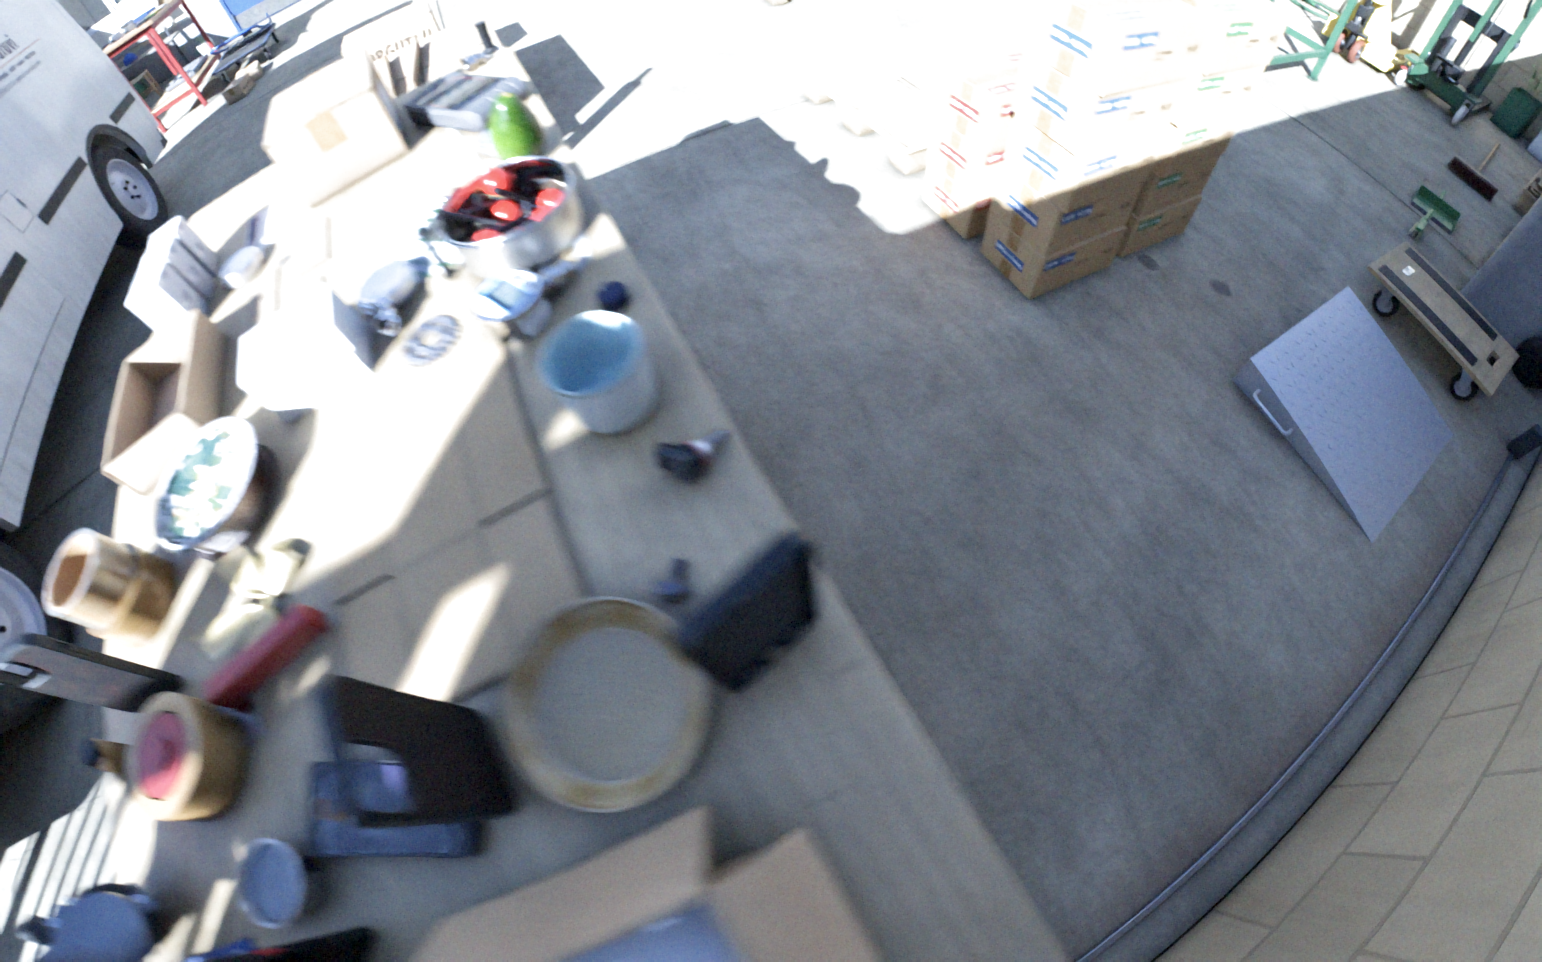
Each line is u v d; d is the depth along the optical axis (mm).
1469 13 2004
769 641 387
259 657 364
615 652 403
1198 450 1349
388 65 2000
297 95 696
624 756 369
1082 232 1446
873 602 1223
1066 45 1024
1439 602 1100
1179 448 1355
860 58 2093
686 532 449
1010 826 996
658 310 559
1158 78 1050
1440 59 2122
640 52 2527
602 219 635
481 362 534
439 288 603
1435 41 2252
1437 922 450
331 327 484
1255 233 1746
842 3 2718
